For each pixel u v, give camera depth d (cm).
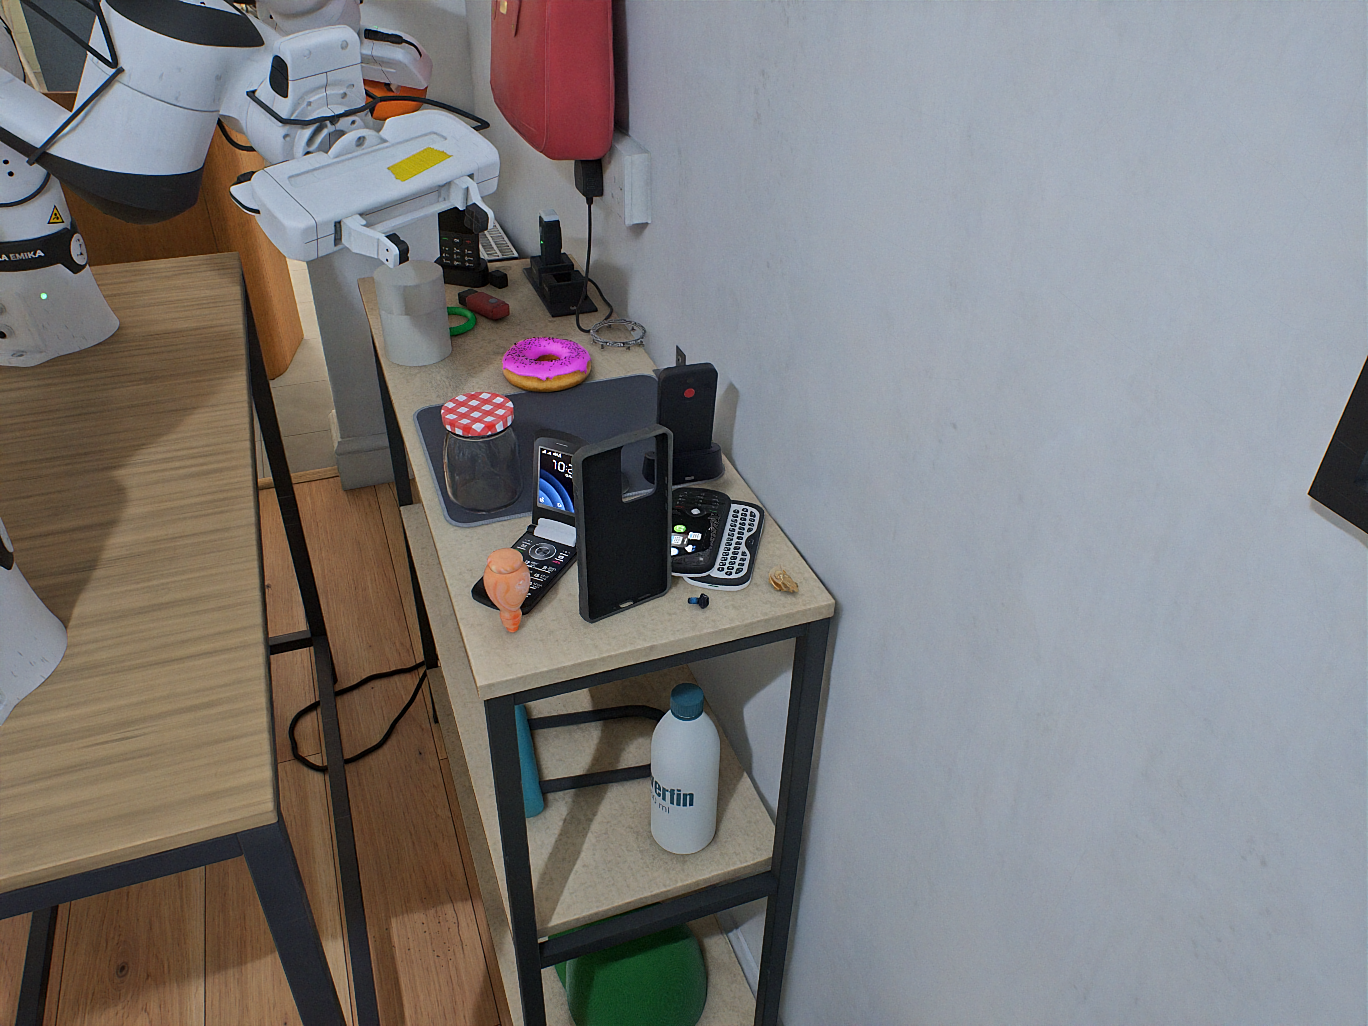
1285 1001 53.8
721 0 95.8
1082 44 54.7
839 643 97.5
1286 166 44.9
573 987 133.7
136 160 79.6
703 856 114.2
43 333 125.3
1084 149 56.0
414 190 80.9
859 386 84.6
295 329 322.2
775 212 93.4
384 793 183.0
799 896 121.1
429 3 209.7
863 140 77.0
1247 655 51.9
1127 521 58.2
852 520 90.3
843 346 85.9
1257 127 45.9
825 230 85.2
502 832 93.4
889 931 98.9
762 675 119.0
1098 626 62.2
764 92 91.0
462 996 152.7
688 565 92.1
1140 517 57.2
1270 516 49.1
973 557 73.5
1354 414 41.9
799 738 100.8
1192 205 50.0
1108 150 54.4
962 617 76.3
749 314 103.2
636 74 121.6
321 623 195.3
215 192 273.5
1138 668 59.6
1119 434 57.5
